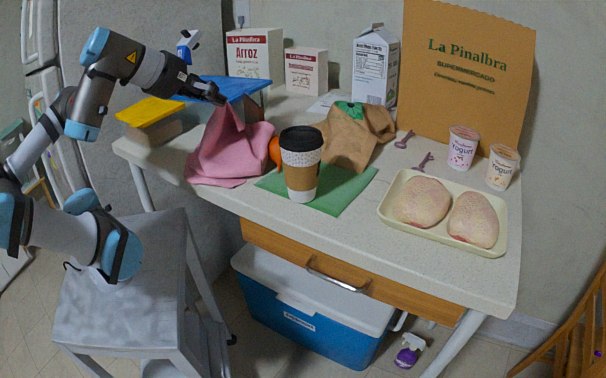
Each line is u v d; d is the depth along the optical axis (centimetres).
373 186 54.2
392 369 109.9
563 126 62.8
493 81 52.8
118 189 85.1
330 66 96.5
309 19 90.1
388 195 49.2
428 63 59.8
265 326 128.8
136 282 58.7
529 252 88.6
